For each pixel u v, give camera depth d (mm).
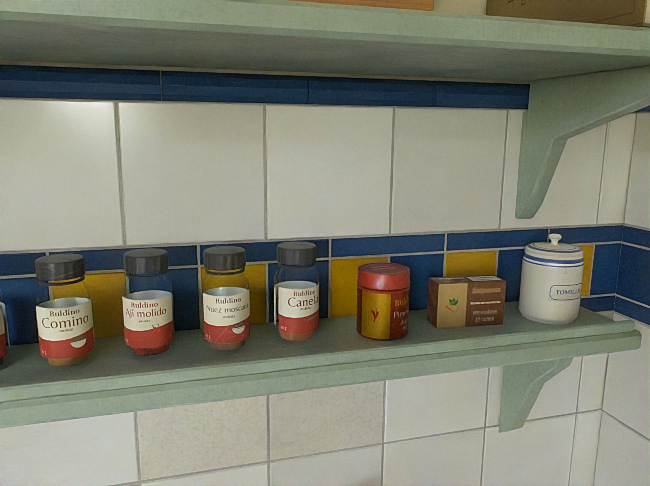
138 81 550
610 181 743
